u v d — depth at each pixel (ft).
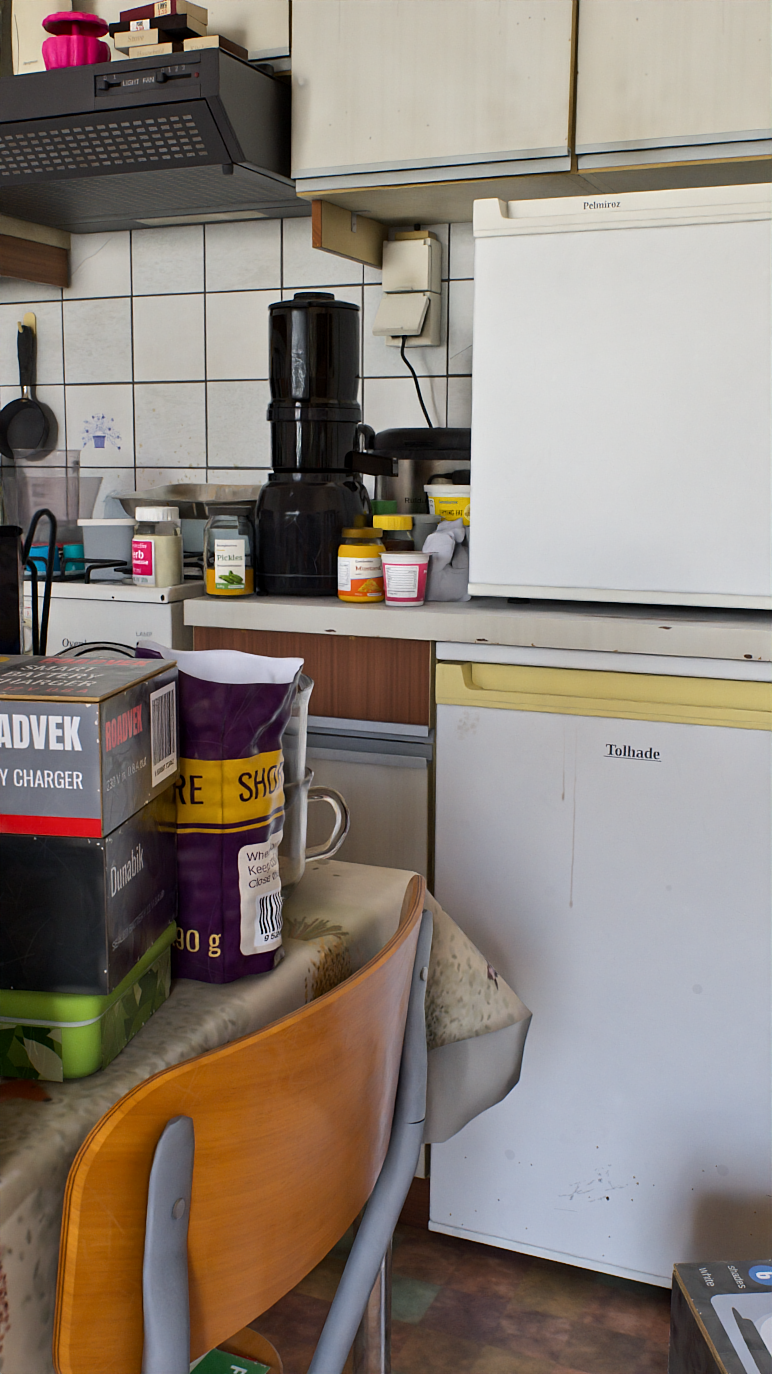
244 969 2.476
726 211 5.107
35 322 8.473
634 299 5.294
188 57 6.007
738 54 5.636
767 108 5.620
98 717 1.951
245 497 7.330
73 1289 1.808
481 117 6.064
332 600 6.017
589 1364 5.304
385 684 5.755
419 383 7.516
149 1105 1.819
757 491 5.208
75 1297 1.814
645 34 5.774
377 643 5.744
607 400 5.392
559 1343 5.432
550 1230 5.785
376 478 7.089
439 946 3.203
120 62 6.151
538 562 5.600
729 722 5.175
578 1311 5.641
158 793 2.232
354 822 5.907
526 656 5.464
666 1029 5.450
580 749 5.433
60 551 7.611
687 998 5.397
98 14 6.823
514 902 5.641
